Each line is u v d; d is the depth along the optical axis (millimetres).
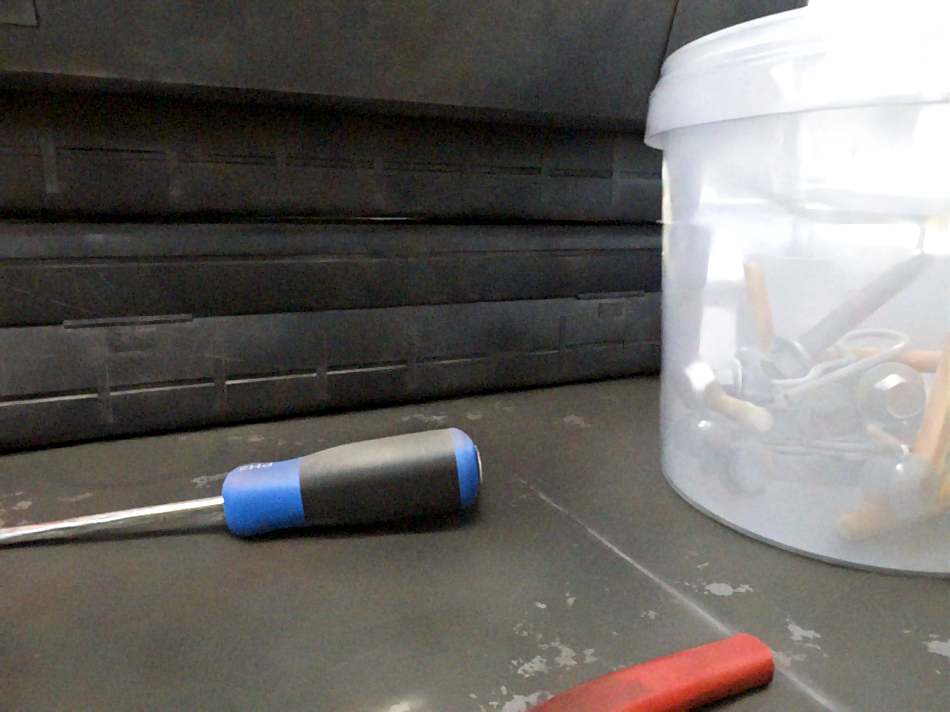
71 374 321
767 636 192
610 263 447
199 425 358
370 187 364
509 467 315
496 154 388
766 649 171
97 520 237
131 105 311
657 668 162
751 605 207
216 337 346
